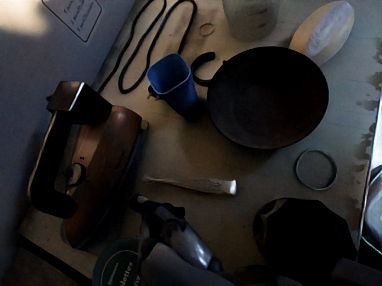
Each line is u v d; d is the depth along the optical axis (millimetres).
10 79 361
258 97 380
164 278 180
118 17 532
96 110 334
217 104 368
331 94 350
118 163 367
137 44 500
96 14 474
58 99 302
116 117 363
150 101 444
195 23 481
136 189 389
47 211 292
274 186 329
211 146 377
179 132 403
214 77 362
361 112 329
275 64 365
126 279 271
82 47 465
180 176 375
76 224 337
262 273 253
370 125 320
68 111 291
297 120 340
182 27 488
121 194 383
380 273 111
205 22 474
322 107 304
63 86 311
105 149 349
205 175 364
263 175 339
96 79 509
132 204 226
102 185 350
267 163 343
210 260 183
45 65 405
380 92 332
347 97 342
